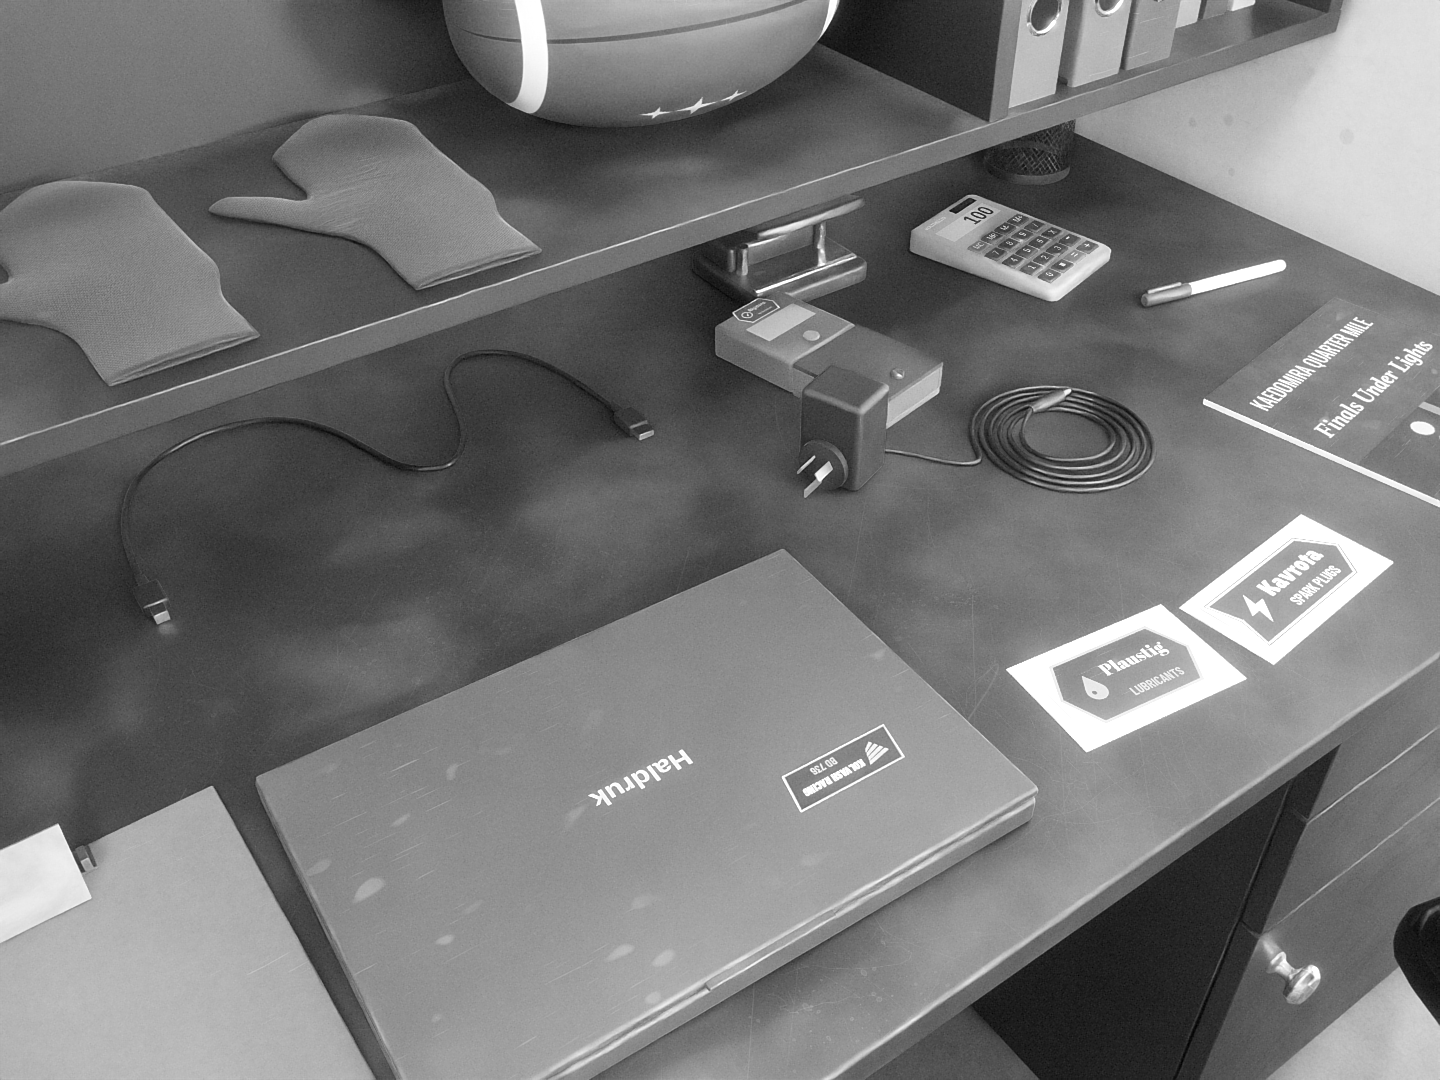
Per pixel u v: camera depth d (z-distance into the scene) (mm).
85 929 647
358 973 600
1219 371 1020
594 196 836
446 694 732
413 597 833
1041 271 1115
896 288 1122
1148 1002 1110
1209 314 1085
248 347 703
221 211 819
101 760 733
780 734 706
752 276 1108
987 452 939
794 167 866
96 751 738
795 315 1034
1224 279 1112
